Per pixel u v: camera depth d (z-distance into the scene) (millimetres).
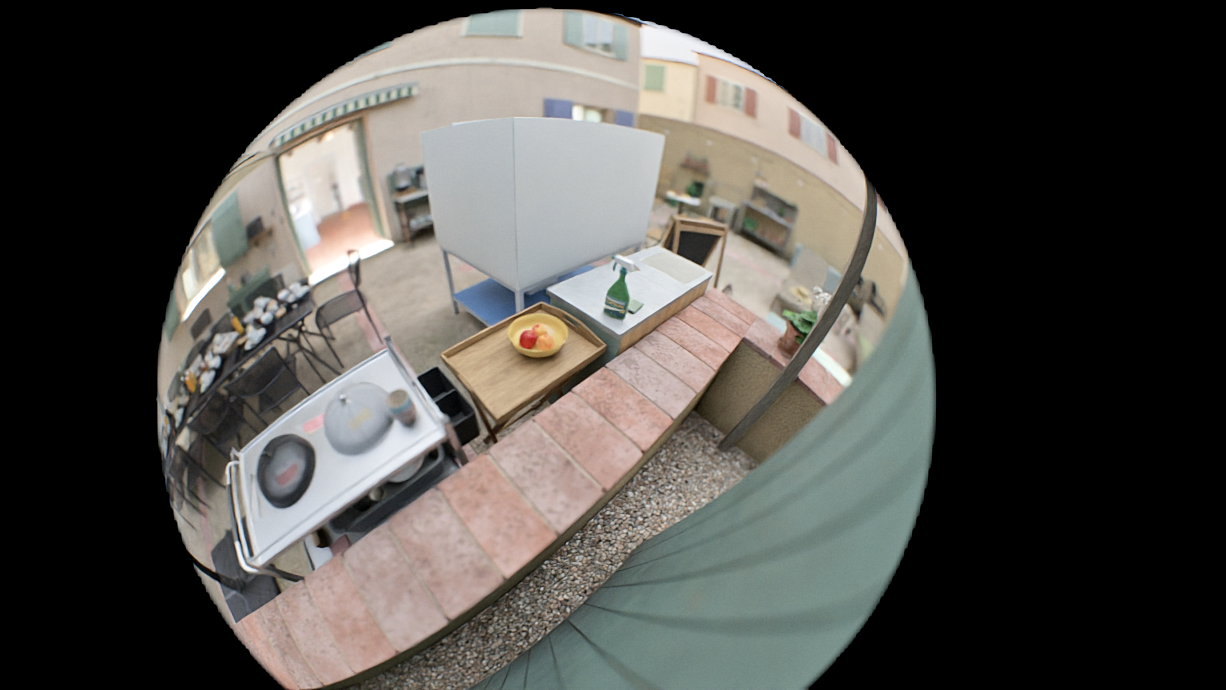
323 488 698
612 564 1387
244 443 1676
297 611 531
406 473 1096
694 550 594
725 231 1779
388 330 2531
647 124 4877
